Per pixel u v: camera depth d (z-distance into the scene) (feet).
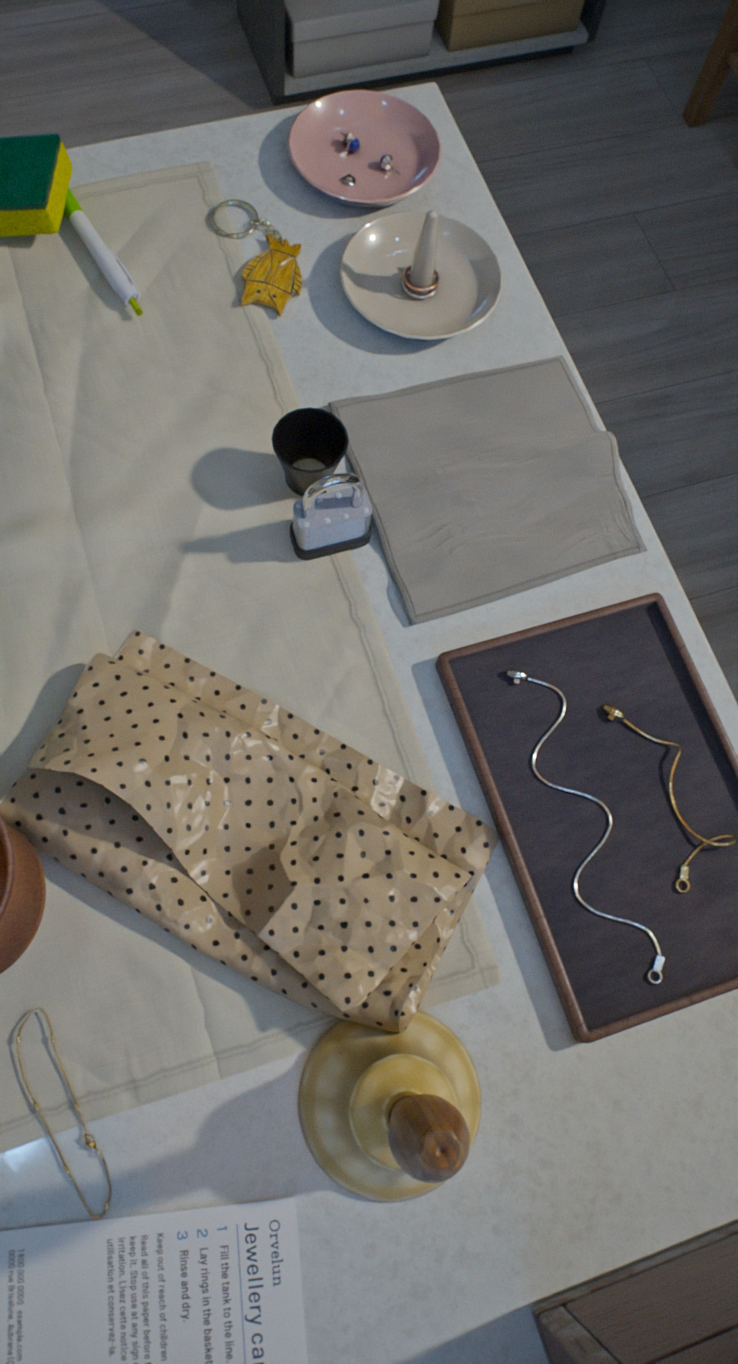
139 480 1.747
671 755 1.599
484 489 1.754
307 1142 1.369
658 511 5.154
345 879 1.438
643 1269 1.301
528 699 1.620
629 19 6.542
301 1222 1.344
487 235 2.003
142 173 2.009
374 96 2.062
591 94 6.259
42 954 1.450
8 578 1.658
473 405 1.835
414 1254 1.337
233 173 2.026
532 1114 1.410
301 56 5.675
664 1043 1.455
